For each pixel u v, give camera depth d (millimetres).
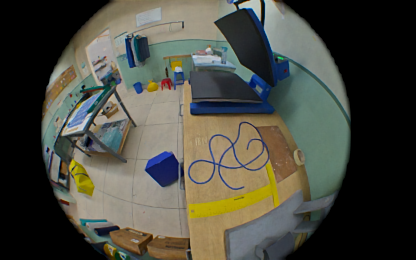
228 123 429
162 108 1675
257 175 279
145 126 1412
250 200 224
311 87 187
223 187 264
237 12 104
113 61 2429
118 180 855
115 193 735
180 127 1403
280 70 298
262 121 445
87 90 389
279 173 268
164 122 1462
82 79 1081
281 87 434
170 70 1952
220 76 538
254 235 115
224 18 189
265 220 140
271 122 444
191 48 1553
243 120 444
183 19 935
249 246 89
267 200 213
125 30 768
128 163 1022
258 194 232
